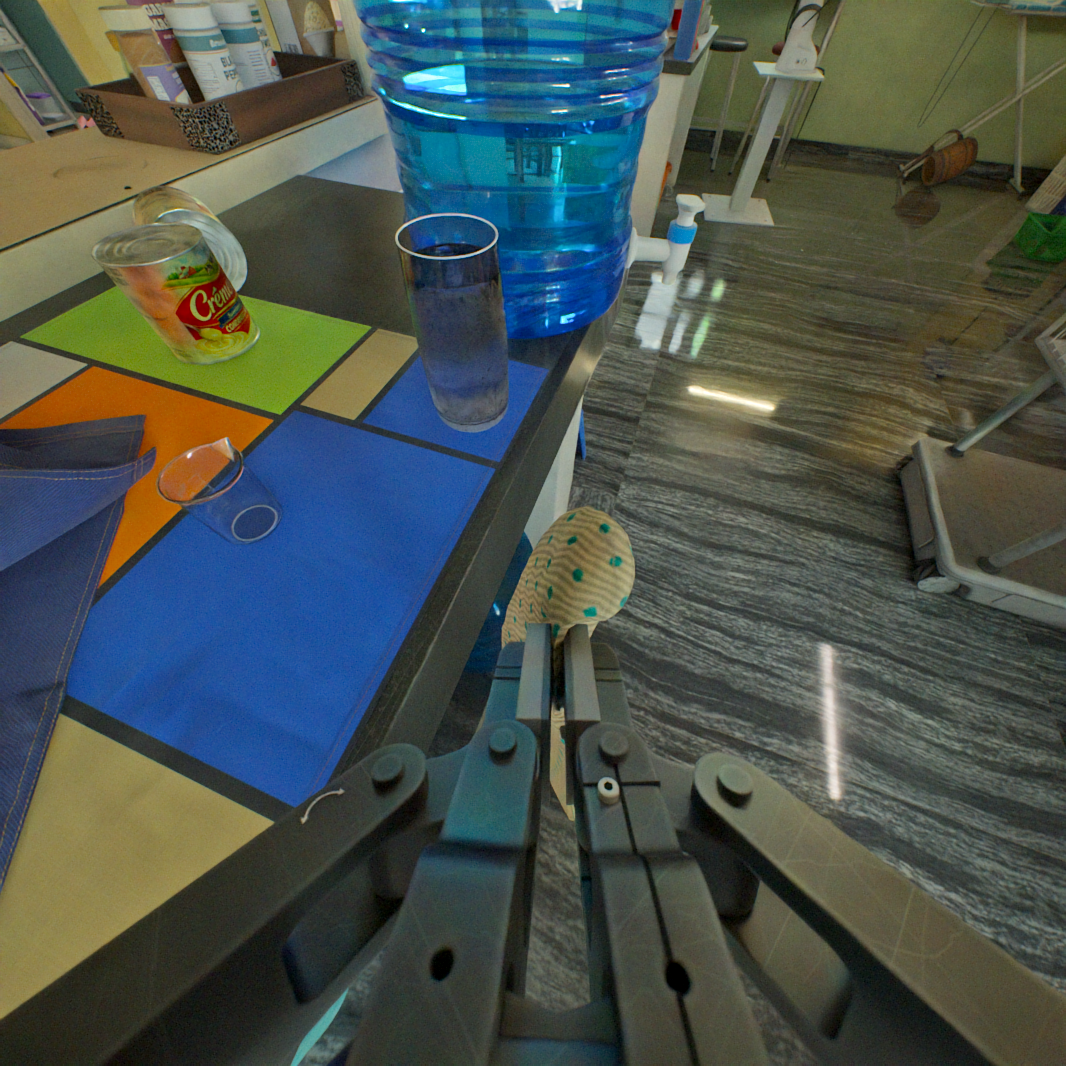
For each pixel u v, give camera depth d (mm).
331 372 380
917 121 3146
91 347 393
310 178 663
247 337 392
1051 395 1684
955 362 1800
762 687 1005
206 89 567
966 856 828
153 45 522
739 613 1114
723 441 1488
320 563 267
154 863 181
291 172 660
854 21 2890
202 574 261
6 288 414
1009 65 2819
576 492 1339
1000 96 2930
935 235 2571
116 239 333
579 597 100
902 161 3329
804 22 2019
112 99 556
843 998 52
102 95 556
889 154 3323
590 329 444
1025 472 1229
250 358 389
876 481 1395
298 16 785
